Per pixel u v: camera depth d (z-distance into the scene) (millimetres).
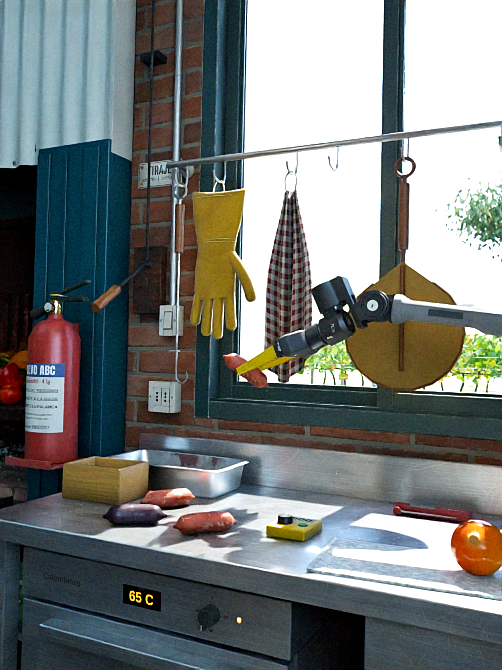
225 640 1031
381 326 1354
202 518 1130
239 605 1022
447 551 1060
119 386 1729
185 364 1675
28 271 3347
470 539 910
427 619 850
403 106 1463
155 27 1757
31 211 2140
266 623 1000
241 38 1696
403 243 1333
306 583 926
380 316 1188
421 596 862
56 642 1183
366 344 1367
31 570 1216
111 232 1694
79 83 1770
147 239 1674
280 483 1512
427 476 1364
